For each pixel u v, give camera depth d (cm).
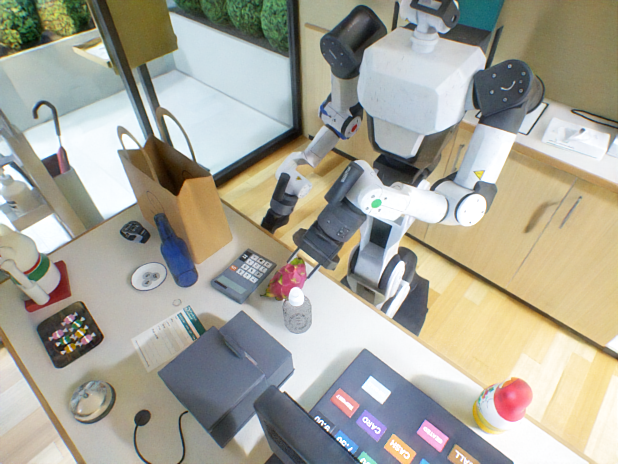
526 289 188.4
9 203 121.1
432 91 83.1
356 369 77.7
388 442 68.3
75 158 286.2
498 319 197.3
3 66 279.2
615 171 136.6
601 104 159.1
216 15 314.2
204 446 72.0
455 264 220.9
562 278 170.7
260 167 279.6
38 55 292.7
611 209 139.5
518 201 163.8
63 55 305.7
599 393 171.7
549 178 148.9
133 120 321.5
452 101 84.3
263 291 95.5
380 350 85.2
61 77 312.6
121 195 258.7
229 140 302.2
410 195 80.6
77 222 141.0
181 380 67.6
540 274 177.6
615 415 165.2
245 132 309.8
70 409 73.3
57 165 212.1
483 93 81.7
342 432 69.4
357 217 79.6
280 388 79.5
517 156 152.6
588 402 169.1
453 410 76.7
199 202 92.8
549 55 161.8
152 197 94.9
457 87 82.1
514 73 77.4
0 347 184.5
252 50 292.8
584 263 159.3
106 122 319.4
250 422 74.9
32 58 290.6
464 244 199.2
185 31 338.2
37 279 87.0
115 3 176.0
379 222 127.6
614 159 141.5
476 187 86.6
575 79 160.4
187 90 356.2
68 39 302.7
